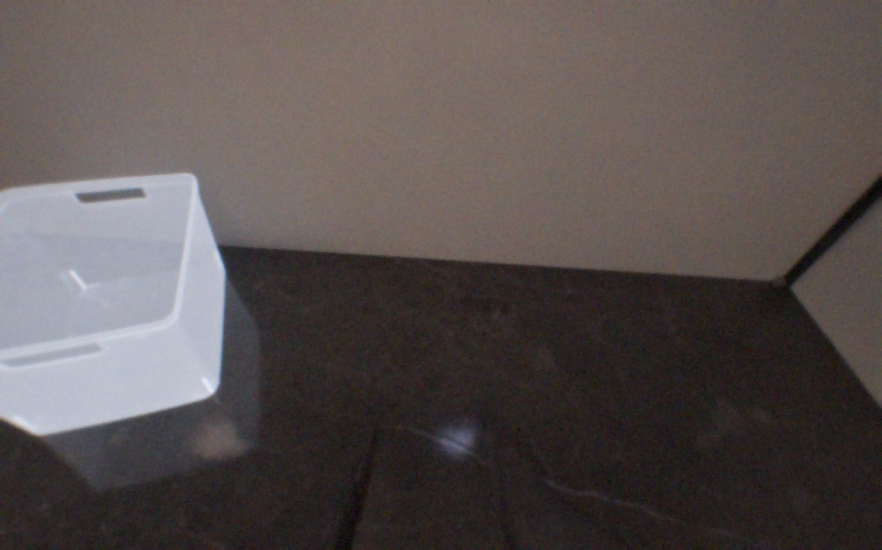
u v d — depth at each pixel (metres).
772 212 0.868
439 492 0.622
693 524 0.622
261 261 0.912
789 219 0.882
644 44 0.636
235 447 0.640
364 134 0.743
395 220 0.884
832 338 0.896
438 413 0.707
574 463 0.669
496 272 0.954
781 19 0.612
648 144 0.757
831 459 0.713
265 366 0.739
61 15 0.608
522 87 0.683
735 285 0.996
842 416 0.773
